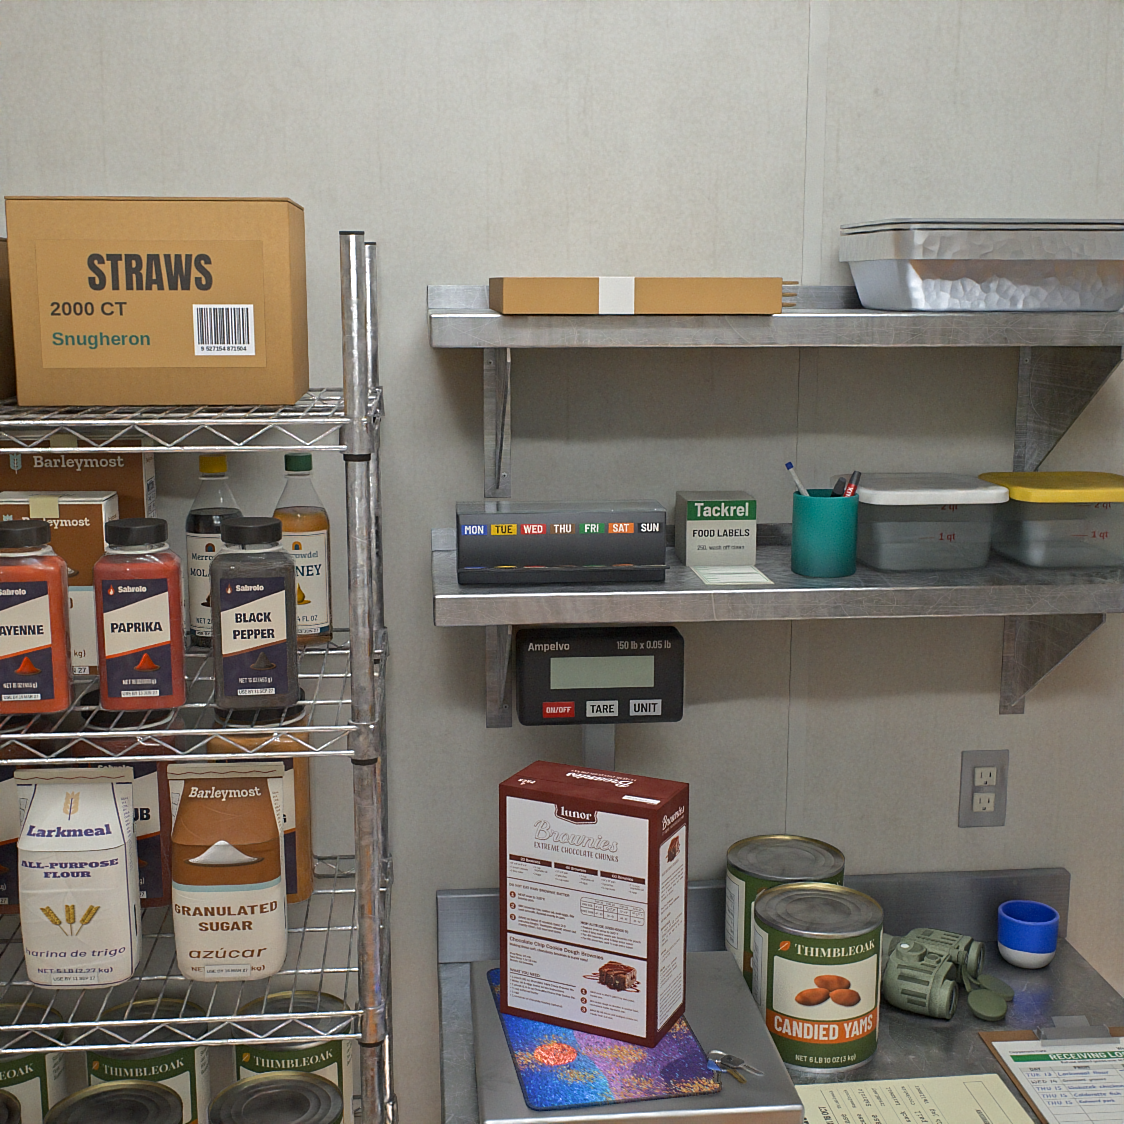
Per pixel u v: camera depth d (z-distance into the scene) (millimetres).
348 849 2091
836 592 1776
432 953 2130
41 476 1844
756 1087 1615
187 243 1630
